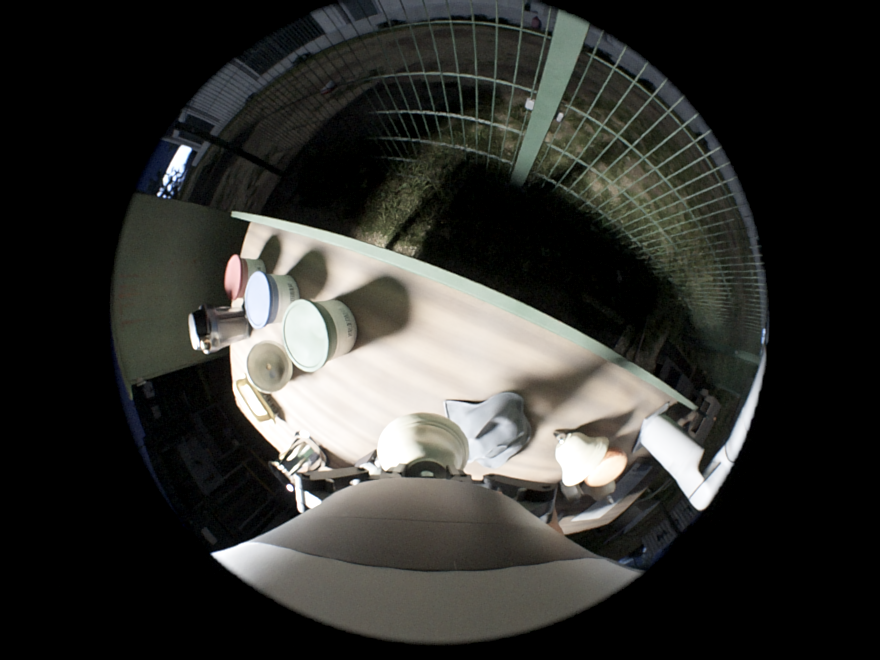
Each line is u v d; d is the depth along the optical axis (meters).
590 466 0.182
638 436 0.245
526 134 0.391
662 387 0.167
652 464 0.231
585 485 0.267
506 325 0.279
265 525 0.760
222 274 0.464
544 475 0.289
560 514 0.281
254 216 0.241
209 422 1.536
